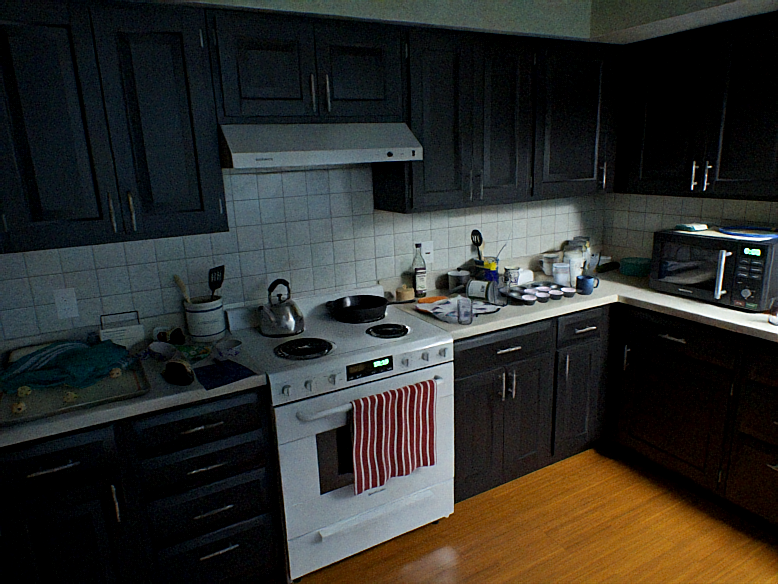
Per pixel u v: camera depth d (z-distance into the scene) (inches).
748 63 89.20
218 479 73.66
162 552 71.37
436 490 90.47
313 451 77.04
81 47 65.08
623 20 95.14
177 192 73.72
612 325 107.80
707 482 94.66
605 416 112.87
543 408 101.73
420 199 92.63
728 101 93.06
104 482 65.66
